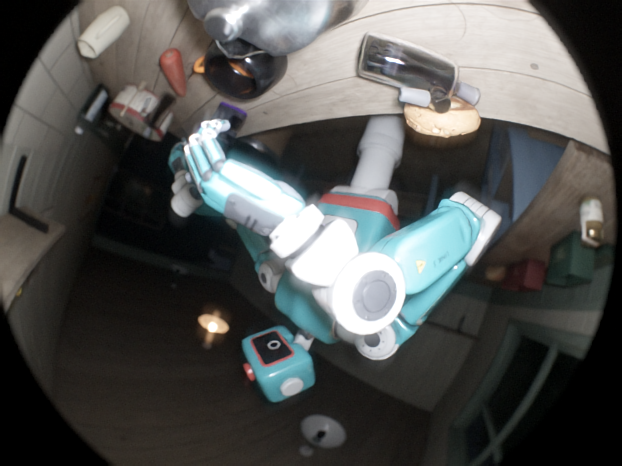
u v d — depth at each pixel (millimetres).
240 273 3883
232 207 122
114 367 671
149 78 306
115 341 894
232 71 240
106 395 424
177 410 690
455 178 1524
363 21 125
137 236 3668
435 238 142
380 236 346
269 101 328
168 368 1026
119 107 327
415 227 159
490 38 68
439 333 1627
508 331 735
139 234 3698
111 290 1427
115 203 5154
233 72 241
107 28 85
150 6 107
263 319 2905
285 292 388
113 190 5009
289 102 311
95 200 1346
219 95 343
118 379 608
